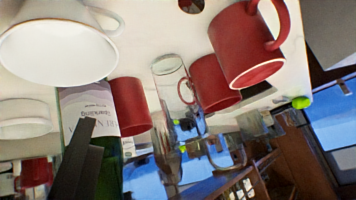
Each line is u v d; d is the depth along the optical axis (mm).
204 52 348
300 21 347
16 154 422
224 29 253
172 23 253
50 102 352
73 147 68
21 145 436
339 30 922
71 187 58
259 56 226
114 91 331
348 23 880
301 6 1074
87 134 76
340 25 913
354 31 866
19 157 424
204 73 351
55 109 384
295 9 307
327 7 949
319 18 997
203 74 352
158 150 553
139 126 389
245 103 969
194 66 367
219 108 405
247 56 232
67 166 62
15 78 263
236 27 243
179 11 237
